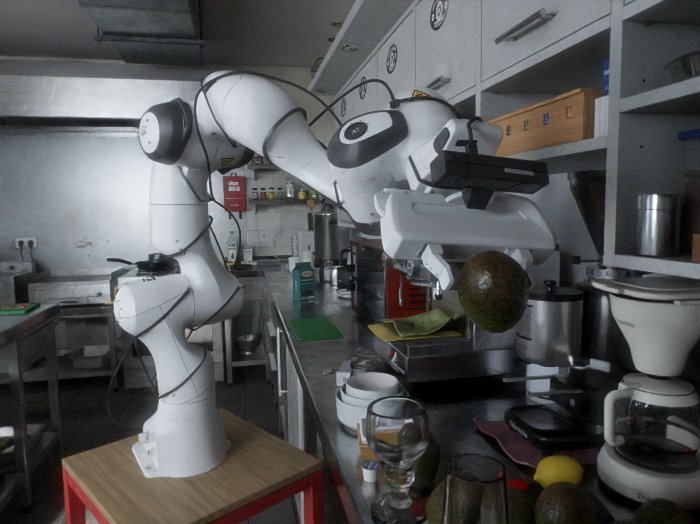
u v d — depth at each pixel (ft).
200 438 3.288
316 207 14.954
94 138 13.583
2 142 13.153
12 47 12.351
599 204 4.025
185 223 3.136
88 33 11.480
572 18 2.764
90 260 13.835
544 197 4.749
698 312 2.309
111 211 13.831
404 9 5.393
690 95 2.085
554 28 2.922
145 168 13.908
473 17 3.903
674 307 2.315
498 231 1.825
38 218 13.483
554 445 2.890
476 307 1.630
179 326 3.176
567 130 2.889
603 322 2.993
